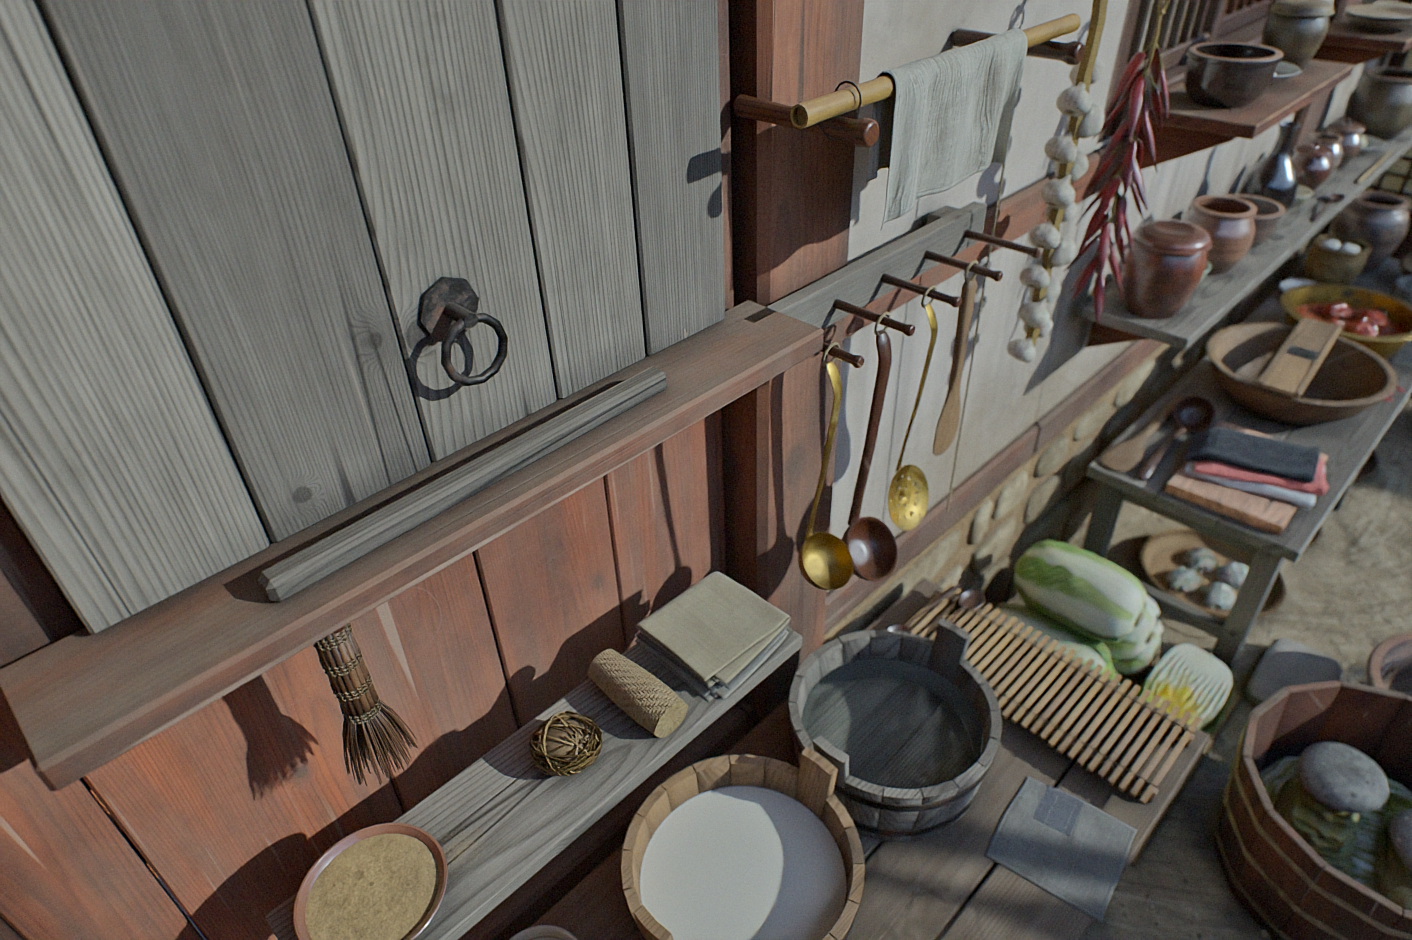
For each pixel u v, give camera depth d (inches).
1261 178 86.66
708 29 34.42
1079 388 87.76
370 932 34.68
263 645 26.97
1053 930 49.56
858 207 49.13
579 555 47.17
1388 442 121.38
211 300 25.52
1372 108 106.77
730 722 63.50
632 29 31.94
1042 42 44.61
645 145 34.53
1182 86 71.71
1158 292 72.30
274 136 24.95
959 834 54.34
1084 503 103.94
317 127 25.66
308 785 40.32
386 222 28.40
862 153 47.39
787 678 64.53
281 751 38.44
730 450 52.34
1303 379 90.14
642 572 51.84
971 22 49.63
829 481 56.92
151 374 25.18
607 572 49.47
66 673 26.18
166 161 23.33
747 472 52.07
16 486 23.91
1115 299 77.67
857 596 68.99
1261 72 63.89
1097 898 50.85
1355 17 91.58
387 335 29.96
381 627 39.61
